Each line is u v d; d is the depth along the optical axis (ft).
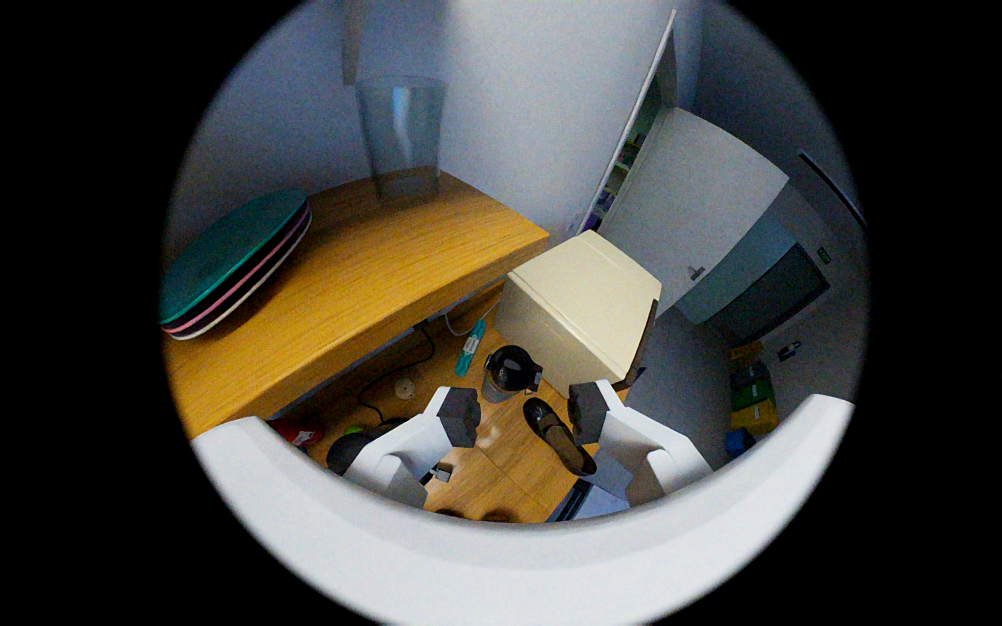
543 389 1.595
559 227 2.356
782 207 2.996
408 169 0.632
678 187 3.296
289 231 0.193
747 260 4.419
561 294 1.247
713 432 3.692
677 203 3.495
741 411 3.770
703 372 5.498
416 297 0.262
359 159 0.473
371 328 0.220
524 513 0.849
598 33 0.518
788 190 2.503
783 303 4.142
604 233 5.699
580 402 0.165
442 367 1.530
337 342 0.183
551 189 1.598
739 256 4.660
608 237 5.522
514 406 1.444
